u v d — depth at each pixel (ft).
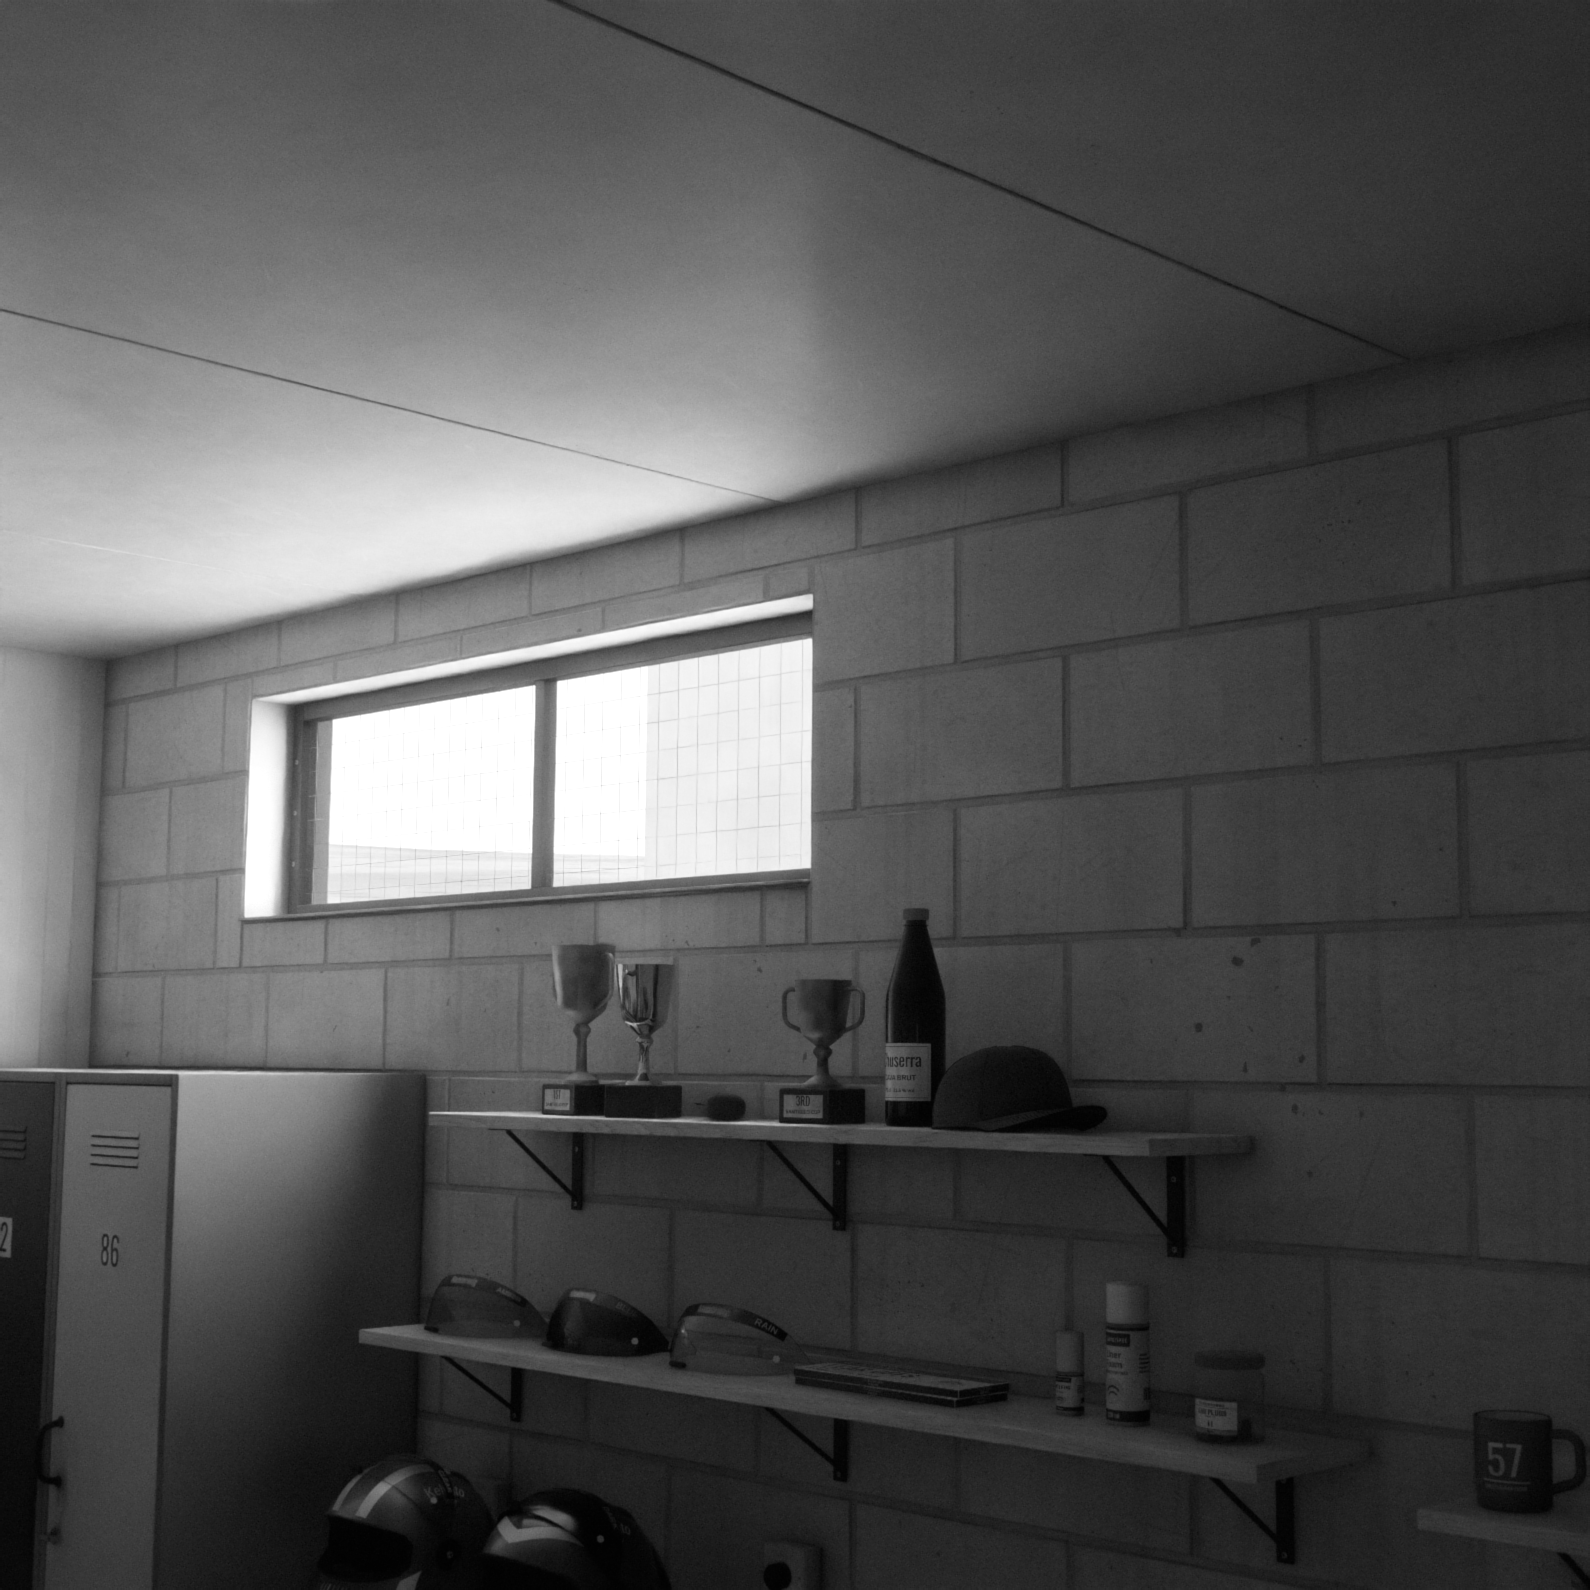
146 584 14.158
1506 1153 8.861
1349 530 9.593
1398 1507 9.051
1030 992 10.567
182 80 6.837
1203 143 7.242
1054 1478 10.233
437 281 8.589
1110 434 10.525
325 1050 14.500
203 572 13.792
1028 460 10.857
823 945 11.537
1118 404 10.118
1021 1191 10.505
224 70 6.765
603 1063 12.618
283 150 7.359
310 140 7.277
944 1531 10.647
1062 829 10.522
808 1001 10.880
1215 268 8.379
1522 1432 8.056
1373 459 9.542
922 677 11.212
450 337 9.255
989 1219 10.622
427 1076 13.748
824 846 11.578
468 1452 13.149
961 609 11.072
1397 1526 9.046
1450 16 6.352
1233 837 9.867
